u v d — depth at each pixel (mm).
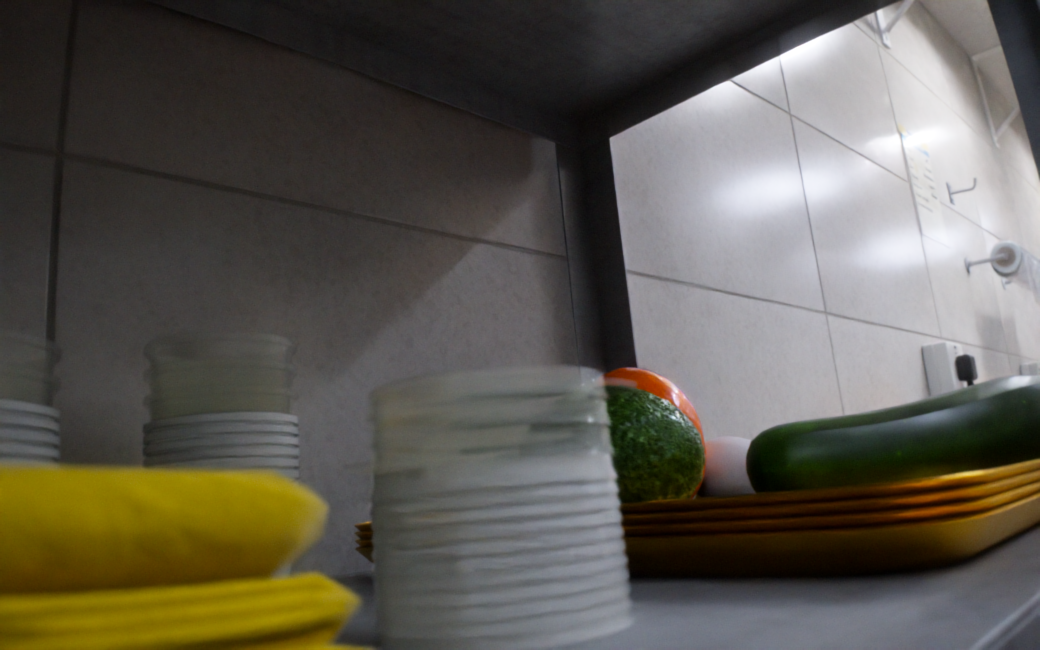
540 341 648
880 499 230
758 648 158
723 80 614
